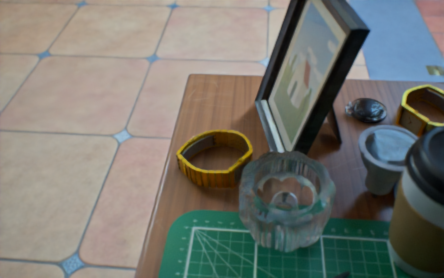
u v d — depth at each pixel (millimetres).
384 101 442
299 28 362
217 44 1702
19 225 1078
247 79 476
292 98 367
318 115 309
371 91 455
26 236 1053
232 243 318
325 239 318
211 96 455
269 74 407
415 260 275
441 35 1714
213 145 396
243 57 1627
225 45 1695
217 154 391
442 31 1737
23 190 1163
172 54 1655
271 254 310
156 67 1590
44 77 1559
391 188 338
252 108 439
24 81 1545
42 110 1417
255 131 413
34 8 1973
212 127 418
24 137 1321
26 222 1084
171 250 315
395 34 1728
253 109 437
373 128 331
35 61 1640
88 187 1165
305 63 346
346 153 388
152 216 342
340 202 347
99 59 1640
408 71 1535
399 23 1793
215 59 1622
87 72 1576
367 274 297
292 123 363
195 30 1789
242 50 1664
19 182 1184
